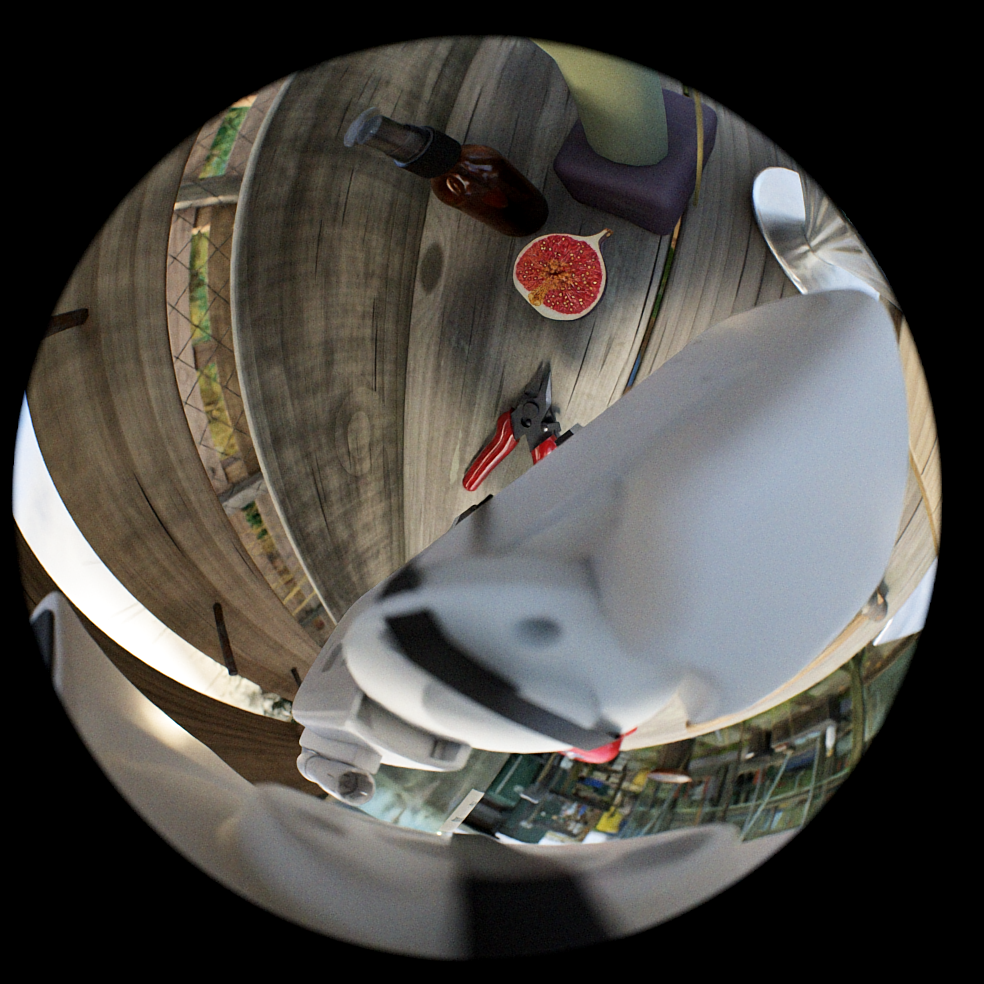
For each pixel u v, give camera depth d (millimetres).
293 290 105
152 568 86
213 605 138
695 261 76
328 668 76
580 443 65
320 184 66
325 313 131
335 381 168
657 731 277
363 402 200
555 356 152
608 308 120
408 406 244
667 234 73
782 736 628
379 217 111
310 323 127
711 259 70
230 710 171
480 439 217
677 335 106
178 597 107
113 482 53
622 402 64
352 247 114
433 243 147
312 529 213
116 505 57
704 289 82
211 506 121
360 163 69
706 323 92
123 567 64
